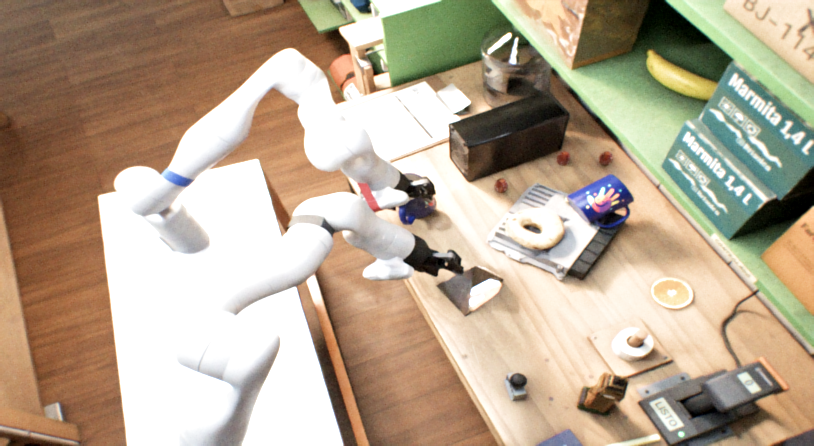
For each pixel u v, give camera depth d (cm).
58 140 282.4
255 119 279.8
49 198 265.8
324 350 221.5
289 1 319.2
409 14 150.6
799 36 56.9
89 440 211.4
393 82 170.5
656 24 106.5
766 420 119.5
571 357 128.6
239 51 303.1
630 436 119.9
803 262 75.6
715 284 134.4
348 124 106.3
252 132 276.1
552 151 154.0
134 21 320.4
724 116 76.0
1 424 174.7
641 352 122.1
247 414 87.4
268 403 141.3
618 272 137.6
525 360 129.0
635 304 133.5
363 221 102.3
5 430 174.2
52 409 214.6
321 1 274.5
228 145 132.9
